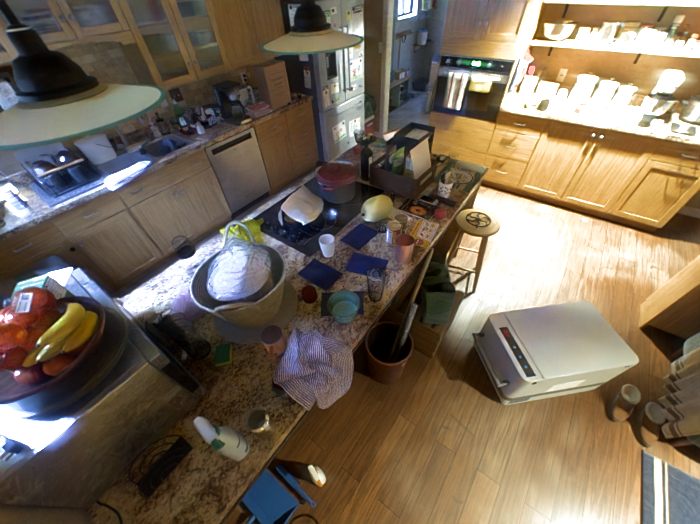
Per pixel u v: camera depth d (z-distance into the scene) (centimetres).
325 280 134.3
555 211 309.3
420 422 173.9
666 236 274.5
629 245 268.5
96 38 193.3
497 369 171.7
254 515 142.5
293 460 163.5
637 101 265.4
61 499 70.9
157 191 242.9
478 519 142.0
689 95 245.2
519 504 145.1
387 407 180.8
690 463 152.3
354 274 137.5
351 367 112.6
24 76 49.8
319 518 145.4
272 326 107.0
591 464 154.8
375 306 124.1
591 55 266.2
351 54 339.8
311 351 102.6
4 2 46.1
